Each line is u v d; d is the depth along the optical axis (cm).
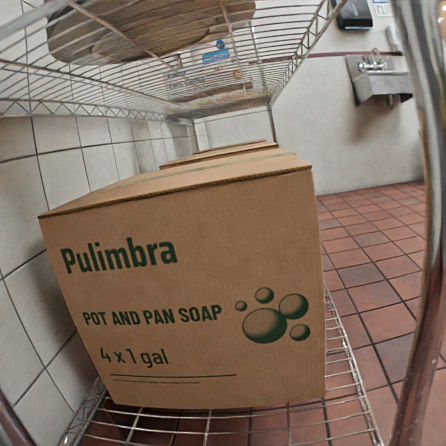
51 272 45.0
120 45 33.3
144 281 33.2
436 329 15.1
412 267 96.6
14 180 38.8
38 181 44.9
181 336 34.5
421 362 16.1
